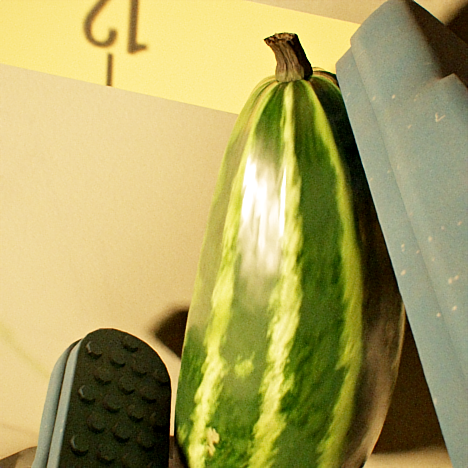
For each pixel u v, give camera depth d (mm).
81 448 96
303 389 84
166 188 108
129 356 113
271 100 78
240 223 81
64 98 102
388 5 74
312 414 85
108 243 116
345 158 77
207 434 93
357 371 84
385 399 92
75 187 110
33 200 113
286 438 87
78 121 103
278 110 77
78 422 99
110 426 102
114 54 96
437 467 135
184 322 124
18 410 145
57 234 117
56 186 111
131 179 108
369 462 138
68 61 98
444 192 51
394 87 65
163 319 124
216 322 86
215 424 91
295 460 89
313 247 78
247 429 88
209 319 88
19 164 110
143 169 107
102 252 117
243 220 80
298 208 77
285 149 76
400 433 131
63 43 96
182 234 112
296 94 77
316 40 90
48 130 105
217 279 85
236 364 86
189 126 101
